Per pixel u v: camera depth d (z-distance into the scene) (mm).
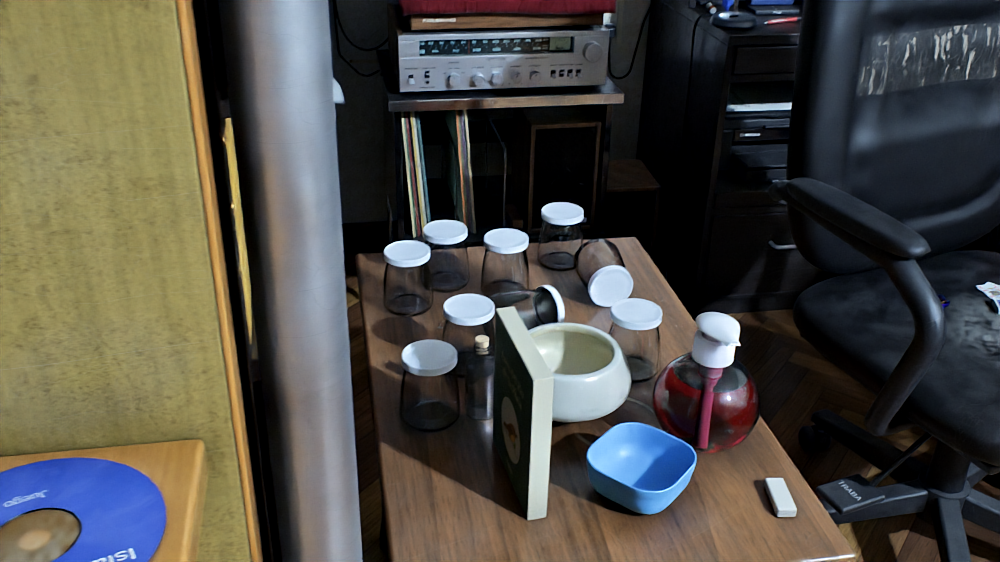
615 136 2745
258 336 583
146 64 438
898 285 1272
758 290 2409
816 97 1424
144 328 500
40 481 497
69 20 424
